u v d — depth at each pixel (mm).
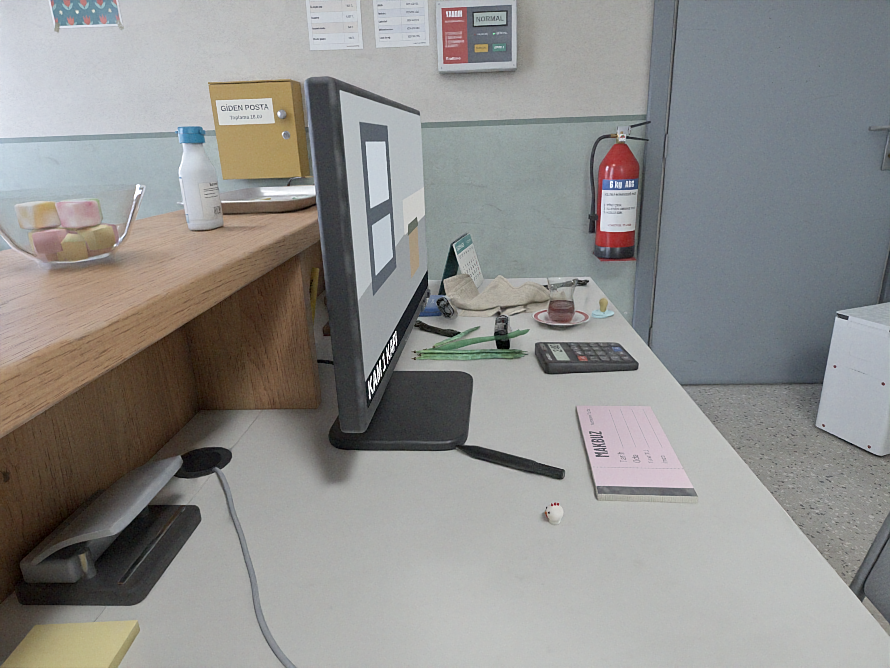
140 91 2331
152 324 376
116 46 2281
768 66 2192
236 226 715
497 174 2374
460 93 2282
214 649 412
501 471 622
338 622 432
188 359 764
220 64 2286
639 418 711
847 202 2337
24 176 2461
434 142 2345
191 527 534
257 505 577
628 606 437
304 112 2330
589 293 1321
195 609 449
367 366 514
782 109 2238
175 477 632
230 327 751
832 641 401
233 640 419
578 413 729
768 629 413
